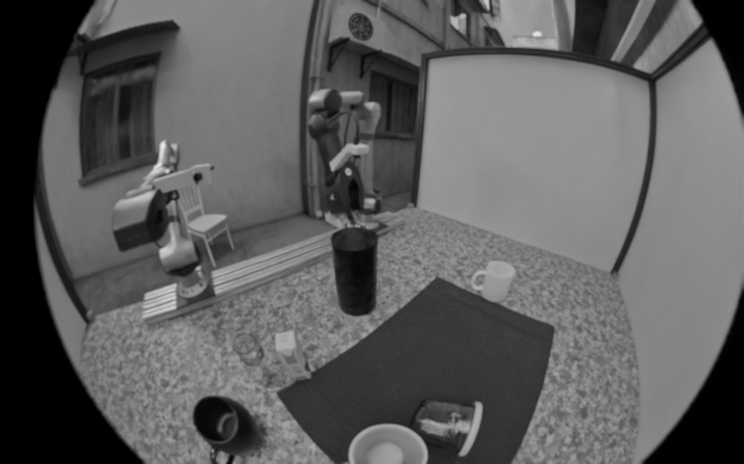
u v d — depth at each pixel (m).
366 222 0.819
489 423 0.186
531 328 0.385
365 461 0.127
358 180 0.529
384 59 3.079
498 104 0.776
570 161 0.624
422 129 1.056
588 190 0.590
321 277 0.570
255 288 0.473
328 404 0.228
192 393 0.135
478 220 0.969
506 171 0.828
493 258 0.715
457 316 0.453
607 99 0.439
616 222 0.510
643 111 0.326
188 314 0.303
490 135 0.839
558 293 0.494
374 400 0.248
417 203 1.200
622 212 0.485
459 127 0.930
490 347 0.354
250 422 0.127
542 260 0.687
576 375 0.219
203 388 0.160
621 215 0.490
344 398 0.245
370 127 0.697
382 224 0.873
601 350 0.246
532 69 0.624
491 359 0.323
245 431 0.105
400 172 4.265
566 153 0.629
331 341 0.368
